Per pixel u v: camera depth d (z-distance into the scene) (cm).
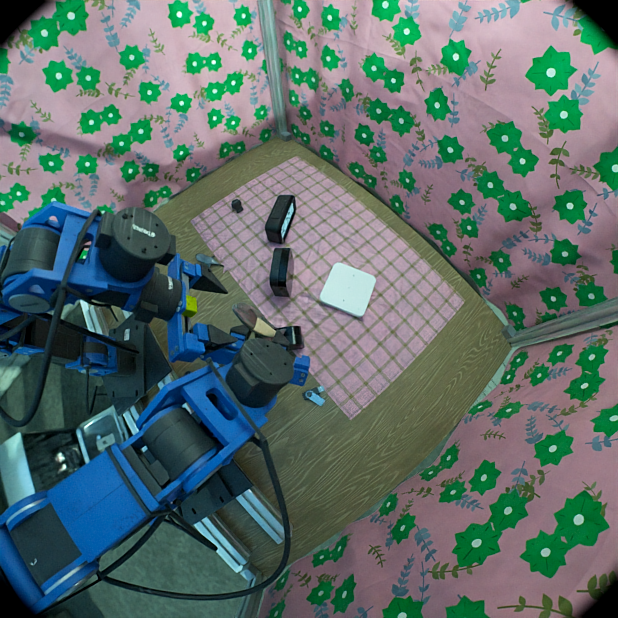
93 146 39.8
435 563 20.4
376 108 43.7
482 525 21.7
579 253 28.0
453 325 54.6
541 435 25.0
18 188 31.3
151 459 42.4
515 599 10.3
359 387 51.2
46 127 28.4
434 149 40.4
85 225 14.7
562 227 28.9
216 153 68.0
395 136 46.9
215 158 69.5
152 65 34.7
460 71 24.7
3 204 30.5
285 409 50.3
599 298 27.8
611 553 7.2
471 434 40.6
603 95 12.2
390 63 32.5
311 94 54.8
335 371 52.4
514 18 13.4
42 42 16.3
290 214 62.2
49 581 6.2
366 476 45.2
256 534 41.3
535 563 12.2
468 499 28.1
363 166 62.2
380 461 46.1
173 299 25.1
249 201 67.3
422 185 50.1
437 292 57.2
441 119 34.3
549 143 22.4
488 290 53.9
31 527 8.0
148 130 47.2
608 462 13.2
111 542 10.2
